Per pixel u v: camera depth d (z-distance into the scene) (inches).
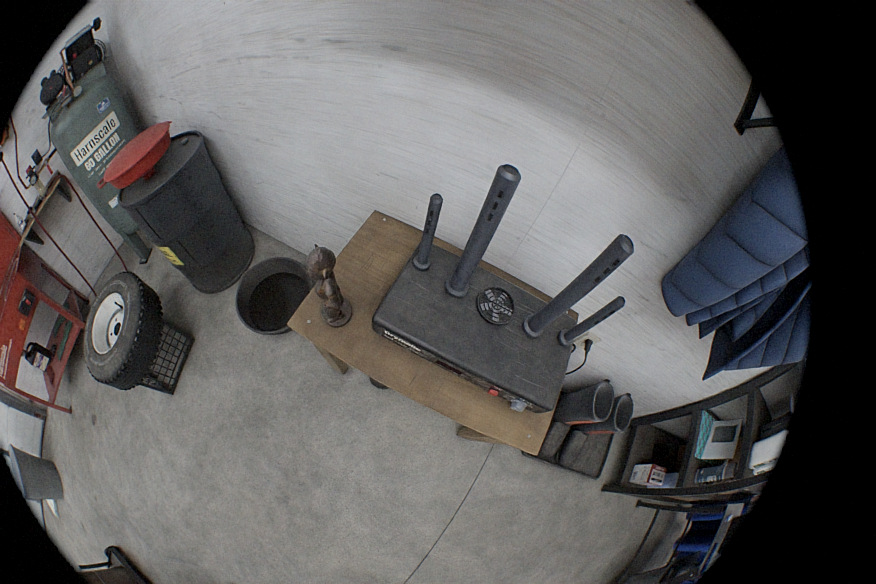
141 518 24.91
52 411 27.68
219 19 14.27
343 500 35.40
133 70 23.86
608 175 14.35
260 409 41.45
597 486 34.35
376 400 43.51
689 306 11.06
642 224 14.98
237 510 32.11
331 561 29.41
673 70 4.80
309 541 31.08
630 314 22.37
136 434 34.75
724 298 7.76
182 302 49.44
